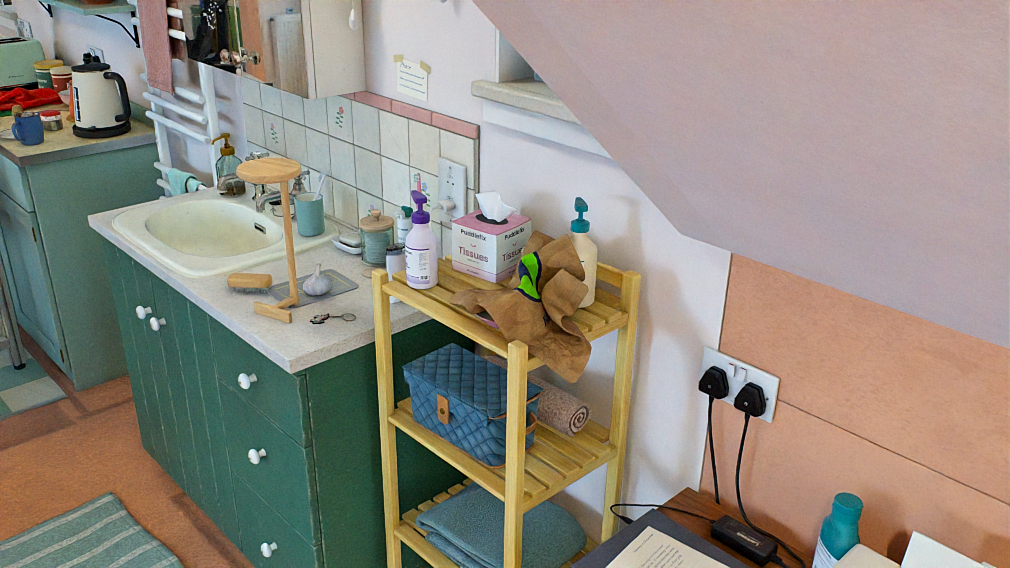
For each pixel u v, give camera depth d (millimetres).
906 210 960
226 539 2523
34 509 2627
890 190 935
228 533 2369
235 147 2747
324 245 2246
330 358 1794
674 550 1492
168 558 2436
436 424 1750
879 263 1158
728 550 1528
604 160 1638
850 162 924
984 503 1287
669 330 1640
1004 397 1222
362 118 2168
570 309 1540
